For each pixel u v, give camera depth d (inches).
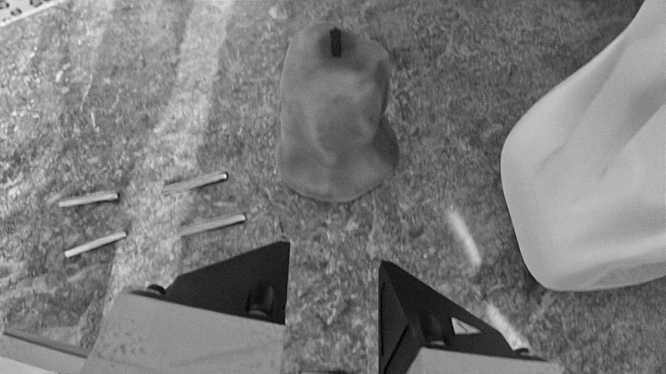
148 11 18.55
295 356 12.79
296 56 11.44
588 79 11.00
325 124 11.69
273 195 14.83
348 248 14.00
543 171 11.41
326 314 13.23
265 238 14.26
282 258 6.57
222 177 14.91
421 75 16.46
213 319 4.59
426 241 13.97
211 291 5.18
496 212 14.23
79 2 19.17
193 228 14.29
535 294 13.11
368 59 11.38
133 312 4.42
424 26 17.42
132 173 15.41
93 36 18.19
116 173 15.45
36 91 17.20
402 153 15.22
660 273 11.14
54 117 16.60
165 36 17.88
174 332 4.36
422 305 6.04
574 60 16.53
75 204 14.89
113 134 16.11
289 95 11.57
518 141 12.52
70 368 4.16
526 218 12.39
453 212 14.30
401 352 5.56
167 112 16.35
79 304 13.63
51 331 13.29
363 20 17.66
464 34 17.19
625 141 8.70
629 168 10.26
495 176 14.72
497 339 5.49
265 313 5.02
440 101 15.98
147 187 15.17
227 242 14.26
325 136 12.14
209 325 4.52
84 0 19.20
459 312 6.05
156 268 14.02
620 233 10.17
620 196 10.66
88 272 14.04
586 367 12.13
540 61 16.55
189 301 4.86
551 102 11.59
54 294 13.78
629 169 10.26
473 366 4.78
